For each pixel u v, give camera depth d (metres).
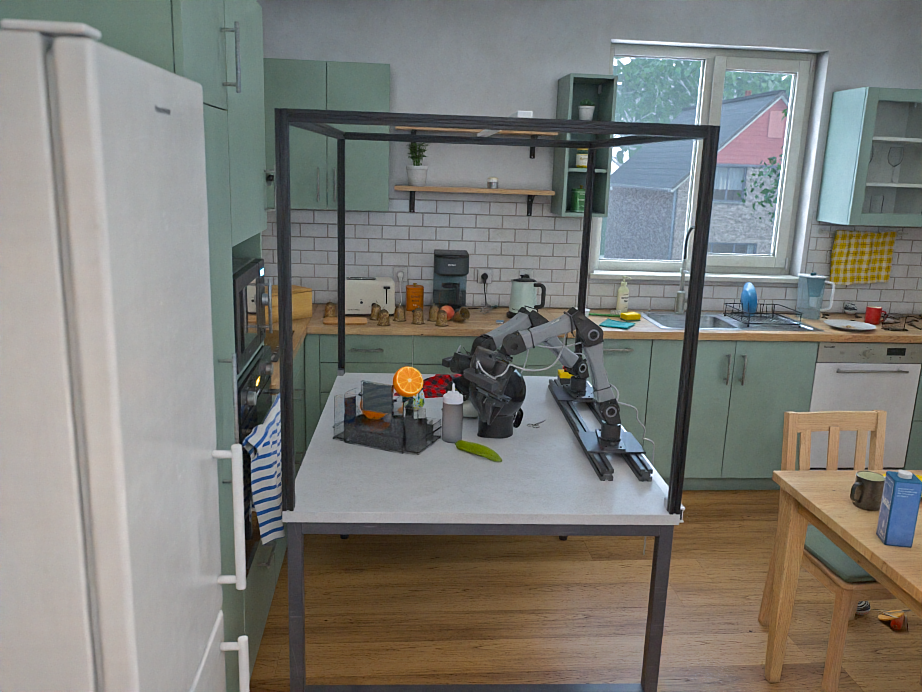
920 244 4.635
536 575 3.326
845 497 2.383
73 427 1.093
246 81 2.246
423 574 3.302
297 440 3.619
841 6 4.284
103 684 1.193
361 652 2.762
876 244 4.540
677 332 3.971
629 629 2.958
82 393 1.079
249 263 2.486
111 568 1.139
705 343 4.016
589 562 3.452
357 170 3.911
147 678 1.239
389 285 4.056
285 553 3.436
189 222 1.459
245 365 2.397
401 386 2.499
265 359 2.618
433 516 2.099
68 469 1.100
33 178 1.008
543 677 2.662
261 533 2.299
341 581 3.224
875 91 4.063
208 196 1.799
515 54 4.183
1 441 1.082
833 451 2.886
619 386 4.026
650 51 4.365
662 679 2.674
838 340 4.063
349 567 3.337
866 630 3.007
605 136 4.117
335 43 4.087
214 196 1.860
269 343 3.396
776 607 2.616
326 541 3.557
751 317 4.472
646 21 4.207
